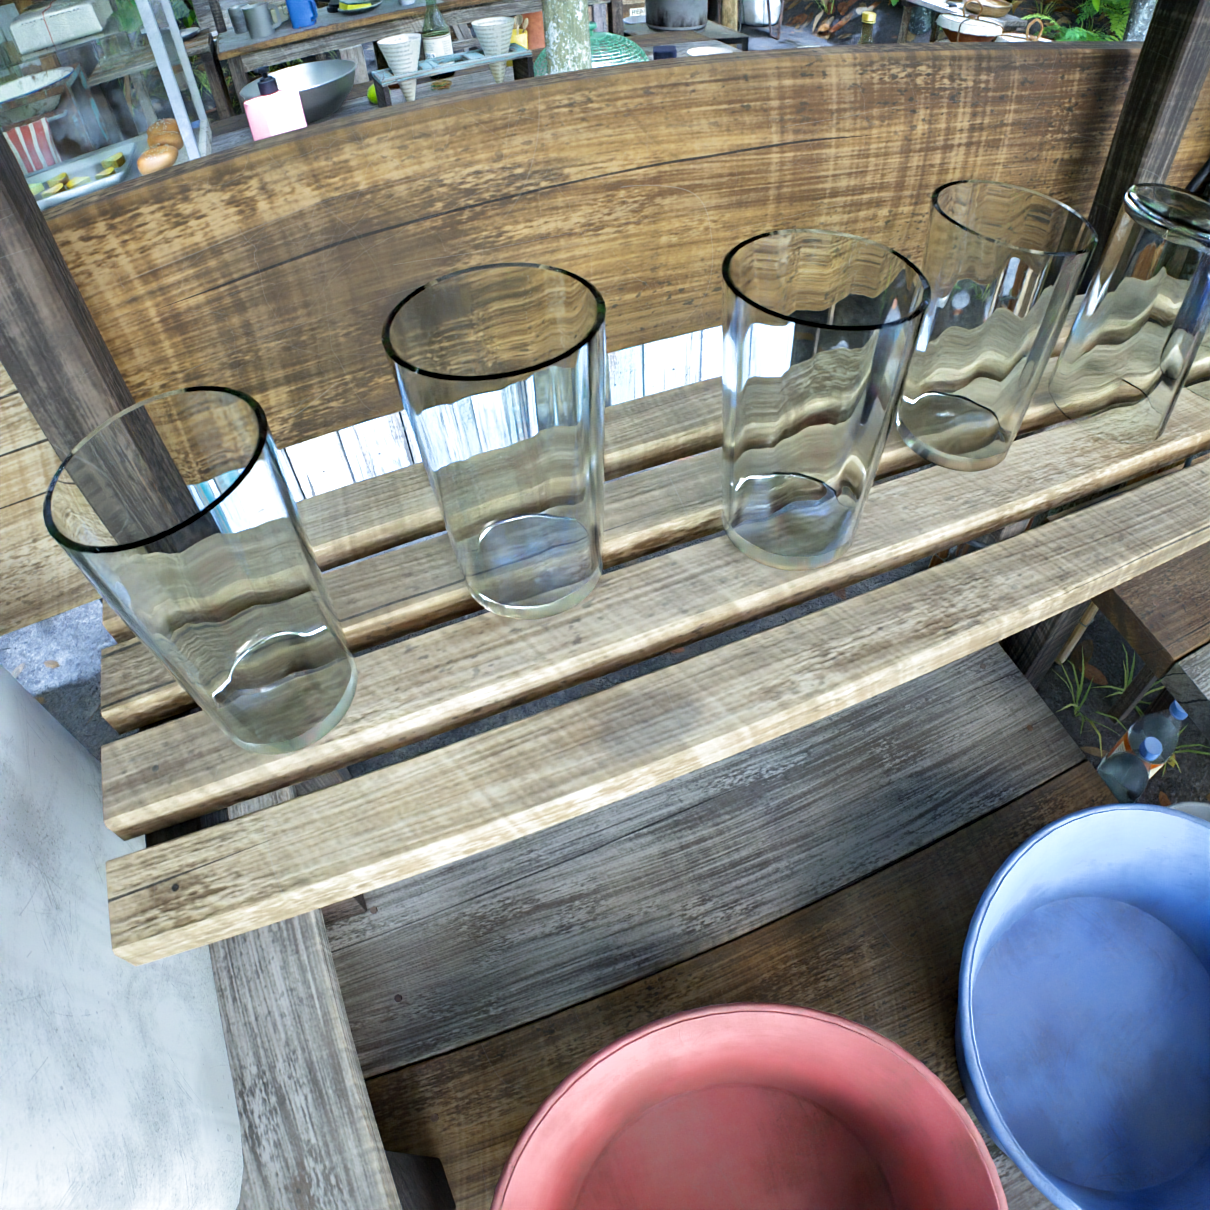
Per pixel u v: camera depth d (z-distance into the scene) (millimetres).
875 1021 574
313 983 439
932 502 338
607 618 308
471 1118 546
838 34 4718
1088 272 491
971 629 296
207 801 275
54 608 407
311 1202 362
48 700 1656
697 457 362
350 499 357
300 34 2459
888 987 590
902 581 312
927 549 334
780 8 4566
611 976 612
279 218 330
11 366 276
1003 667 769
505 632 306
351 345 393
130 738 284
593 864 672
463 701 290
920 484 346
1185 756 1422
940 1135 436
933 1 3476
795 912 636
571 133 351
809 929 625
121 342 339
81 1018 282
